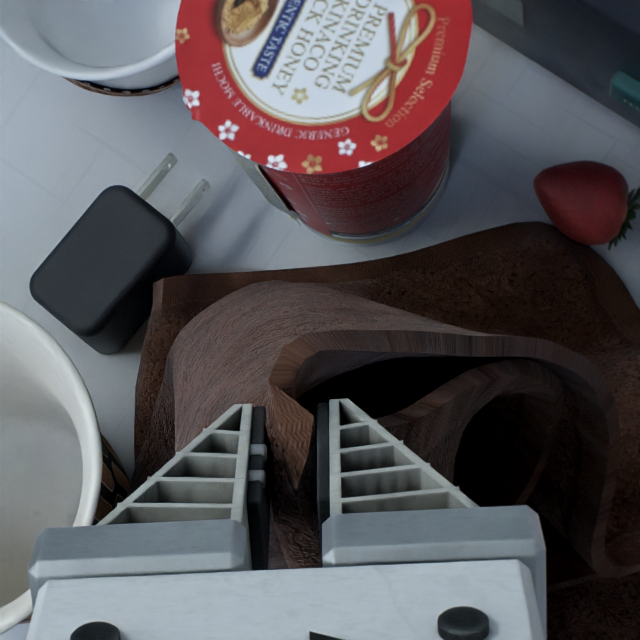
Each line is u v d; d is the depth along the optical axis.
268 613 0.226
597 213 0.508
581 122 0.536
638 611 0.473
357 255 0.541
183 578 0.235
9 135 0.568
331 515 0.250
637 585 0.476
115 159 0.560
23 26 0.518
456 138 0.542
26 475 0.541
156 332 0.520
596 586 0.478
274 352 0.353
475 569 0.231
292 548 0.299
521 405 0.441
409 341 0.324
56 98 0.567
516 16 0.507
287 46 0.440
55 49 0.535
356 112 0.434
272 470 0.293
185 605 0.229
